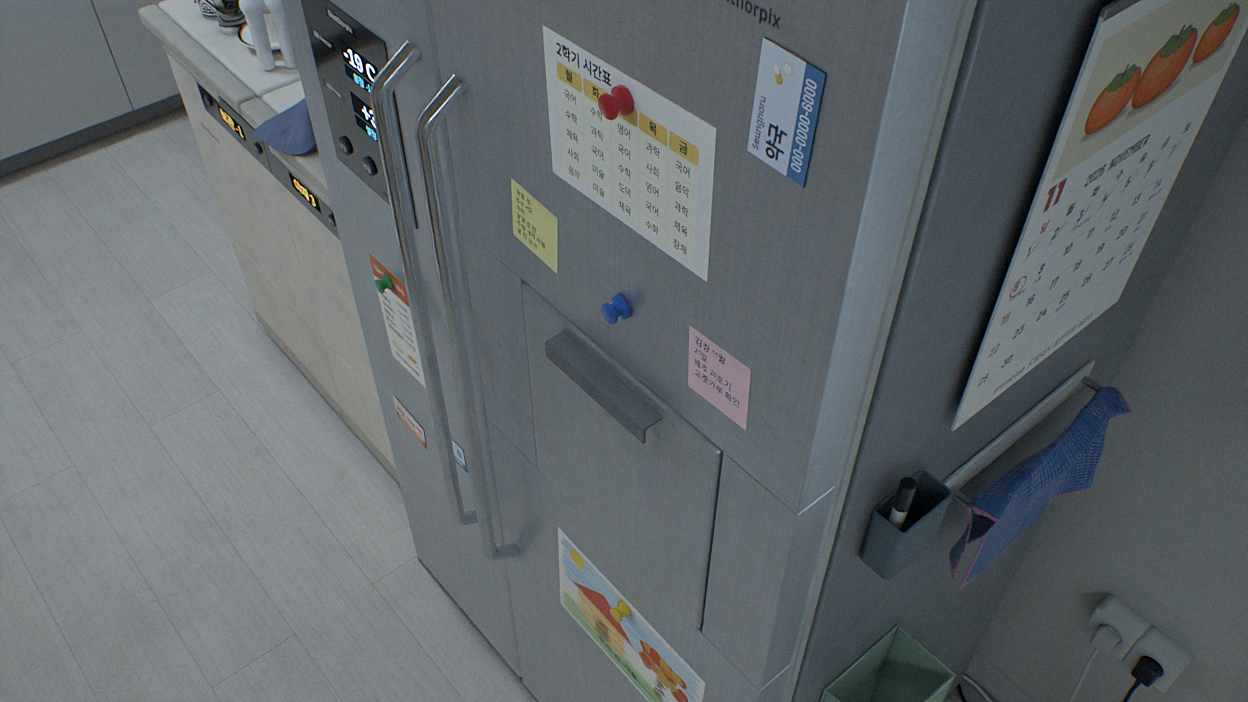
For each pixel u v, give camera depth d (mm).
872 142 661
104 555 2382
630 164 886
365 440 2532
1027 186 862
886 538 1083
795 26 665
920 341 903
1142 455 1567
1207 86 973
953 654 1894
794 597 1081
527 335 1219
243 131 2082
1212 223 1311
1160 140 973
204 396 2713
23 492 2504
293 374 2765
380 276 1540
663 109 813
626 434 1138
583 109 902
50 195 3291
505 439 1456
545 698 1966
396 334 1613
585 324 1095
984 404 1085
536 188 1037
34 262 3073
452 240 1266
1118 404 1291
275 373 2768
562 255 1062
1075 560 1783
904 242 784
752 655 1163
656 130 834
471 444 1404
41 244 3129
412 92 1155
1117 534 1681
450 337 1260
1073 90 782
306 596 2309
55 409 2683
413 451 1861
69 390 2728
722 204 813
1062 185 873
